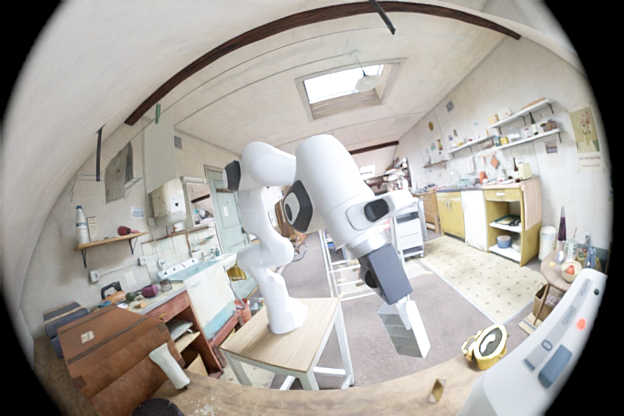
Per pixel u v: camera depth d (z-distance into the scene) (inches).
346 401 8.82
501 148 55.91
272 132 117.50
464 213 83.91
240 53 45.42
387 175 286.02
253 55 48.12
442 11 24.69
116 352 7.45
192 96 57.28
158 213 54.77
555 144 20.83
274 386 38.39
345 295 84.68
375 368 37.38
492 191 57.14
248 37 35.47
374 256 7.53
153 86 31.22
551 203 28.60
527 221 36.92
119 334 10.14
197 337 44.20
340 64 61.81
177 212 58.94
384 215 7.80
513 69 29.73
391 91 88.28
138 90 22.38
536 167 35.80
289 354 21.39
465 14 21.74
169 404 7.23
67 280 18.09
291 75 64.24
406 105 109.12
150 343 11.41
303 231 13.24
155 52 11.92
